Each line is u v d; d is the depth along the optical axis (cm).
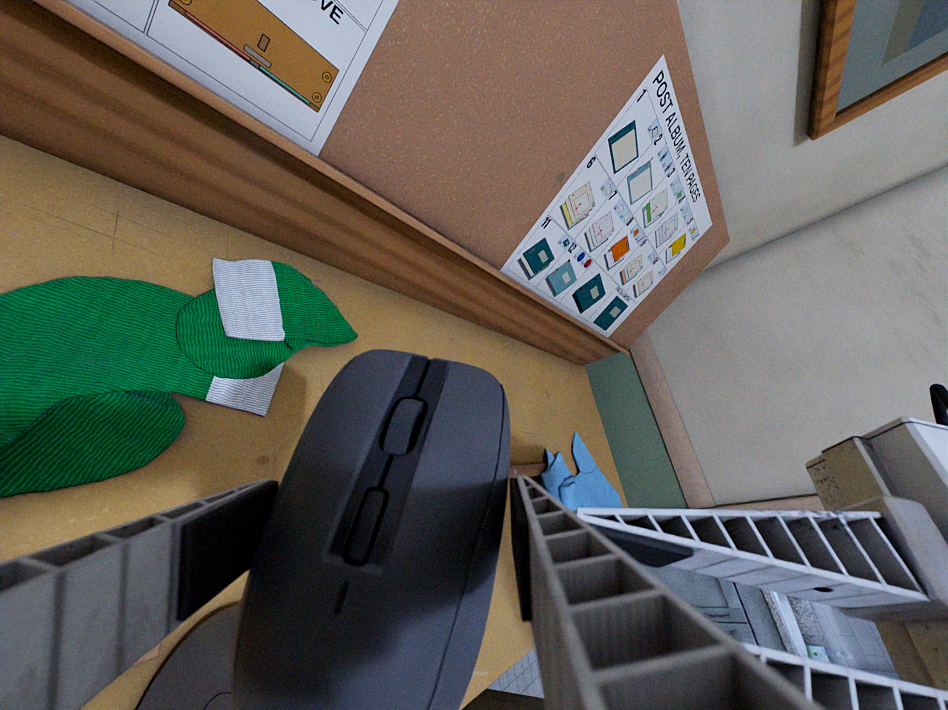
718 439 91.8
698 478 92.3
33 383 19.8
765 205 78.8
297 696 6.8
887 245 80.1
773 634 162.3
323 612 7.2
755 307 92.8
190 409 26.7
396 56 28.0
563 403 79.0
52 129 24.5
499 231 44.7
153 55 21.3
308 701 6.8
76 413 21.5
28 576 5.6
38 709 5.1
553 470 61.1
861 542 10.8
